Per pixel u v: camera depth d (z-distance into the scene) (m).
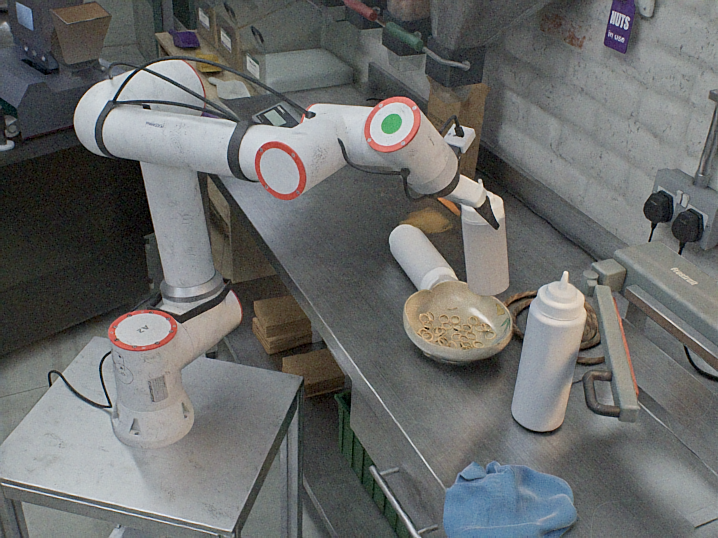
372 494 1.987
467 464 1.266
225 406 1.632
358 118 1.136
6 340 2.664
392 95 2.490
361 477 2.025
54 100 2.526
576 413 1.371
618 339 1.180
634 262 1.313
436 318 1.558
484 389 1.412
